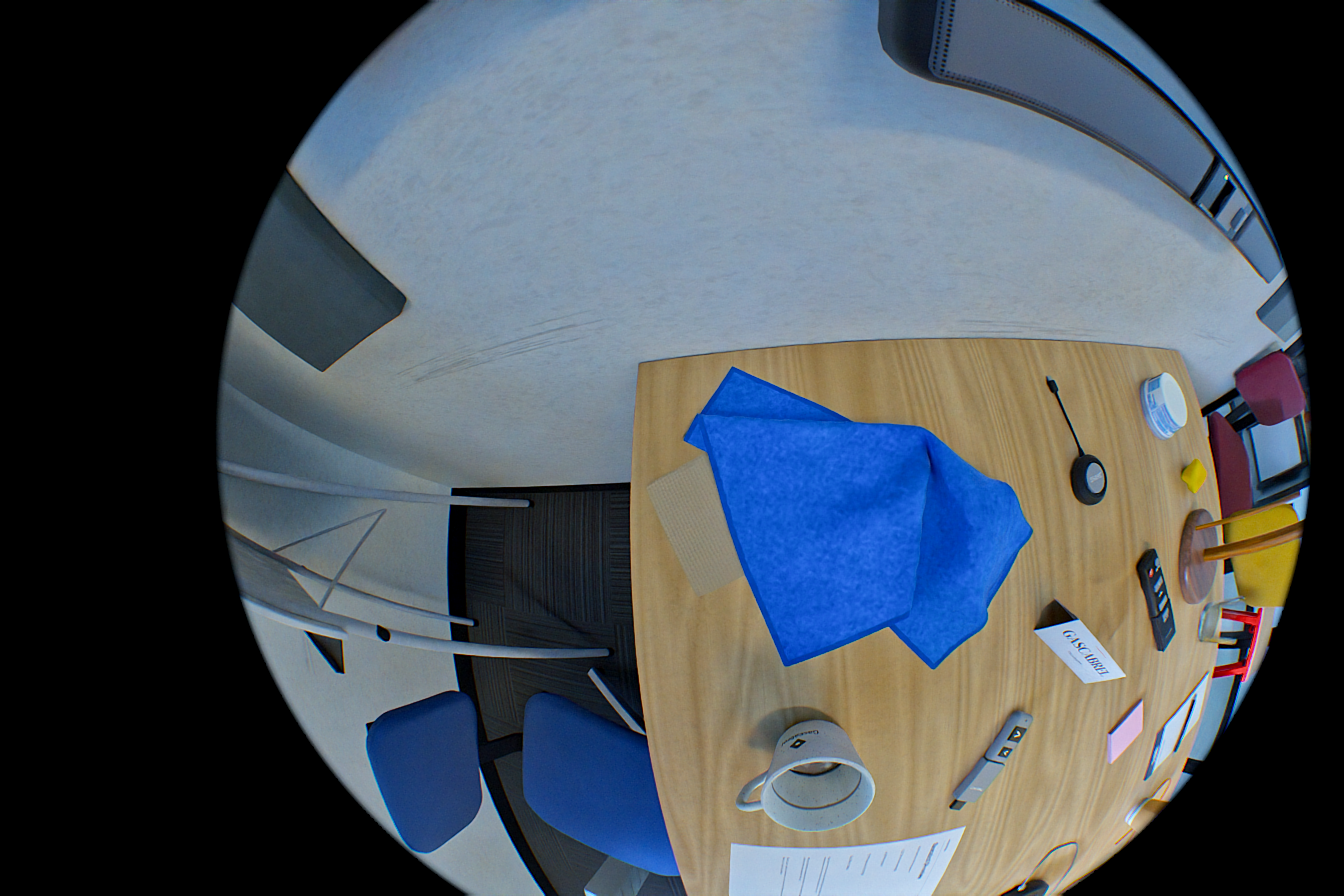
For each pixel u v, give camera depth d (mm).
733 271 281
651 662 295
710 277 286
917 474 320
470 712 371
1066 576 282
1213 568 202
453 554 1008
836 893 159
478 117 102
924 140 160
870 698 270
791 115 151
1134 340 354
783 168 189
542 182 167
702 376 390
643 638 304
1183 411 274
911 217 225
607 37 86
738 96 137
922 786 223
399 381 341
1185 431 306
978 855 153
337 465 519
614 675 919
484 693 877
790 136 165
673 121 148
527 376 401
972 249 250
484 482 976
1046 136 128
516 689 892
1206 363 380
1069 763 188
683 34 95
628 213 210
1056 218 196
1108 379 350
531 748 452
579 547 1066
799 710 272
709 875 185
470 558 1069
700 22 89
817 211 224
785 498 335
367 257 147
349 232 113
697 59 111
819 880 175
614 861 485
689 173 187
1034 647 262
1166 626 208
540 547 1073
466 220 171
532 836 596
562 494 1131
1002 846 150
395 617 633
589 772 434
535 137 133
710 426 356
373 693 392
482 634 965
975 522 272
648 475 358
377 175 91
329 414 363
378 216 121
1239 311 178
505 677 907
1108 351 364
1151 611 230
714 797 238
